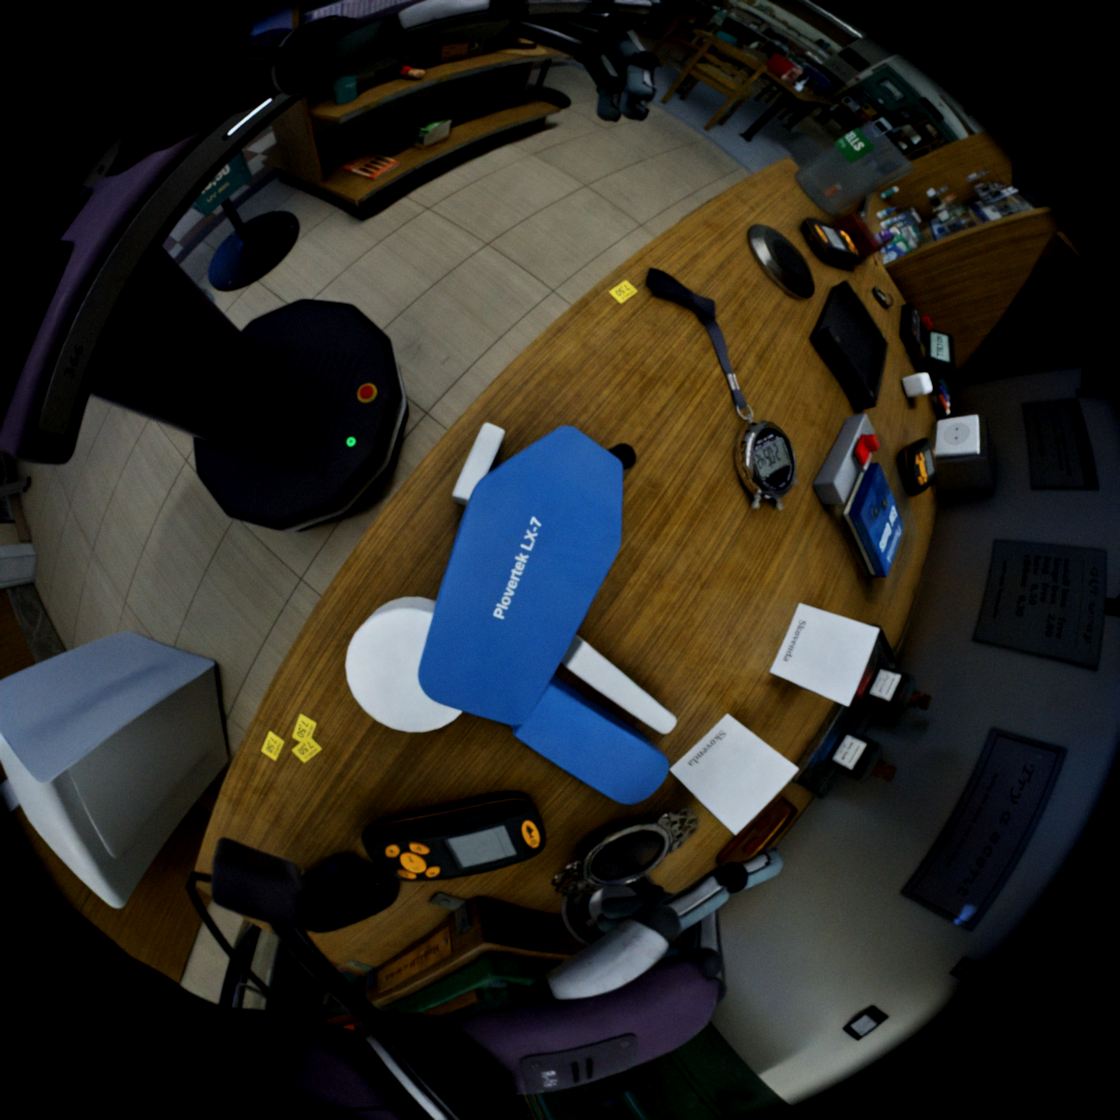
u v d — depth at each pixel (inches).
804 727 11.98
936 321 14.14
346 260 36.32
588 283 45.18
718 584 10.27
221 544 34.79
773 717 11.36
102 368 8.04
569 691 8.18
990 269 6.50
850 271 12.62
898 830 7.95
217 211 27.16
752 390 10.41
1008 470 10.24
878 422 12.72
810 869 10.10
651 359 9.43
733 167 53.02
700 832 10.94
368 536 7.87
